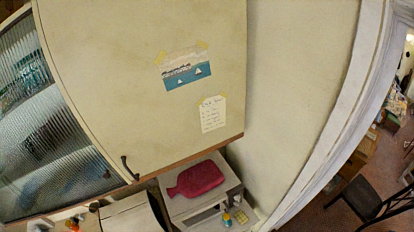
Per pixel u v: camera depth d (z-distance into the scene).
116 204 0.745
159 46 0.344
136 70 0.346
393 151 1.884
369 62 0.203
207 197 0.786
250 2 0.427
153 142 0.491
